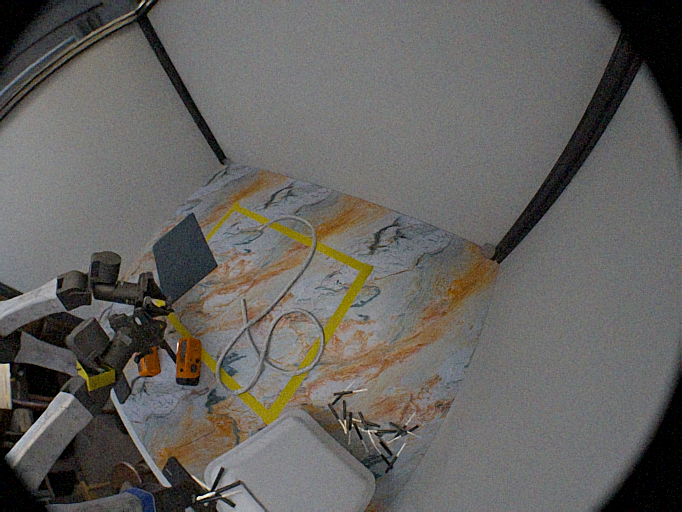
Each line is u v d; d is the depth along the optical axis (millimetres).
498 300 399
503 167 324
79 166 455
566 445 85
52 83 272
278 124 581
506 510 91
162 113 620
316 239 625
